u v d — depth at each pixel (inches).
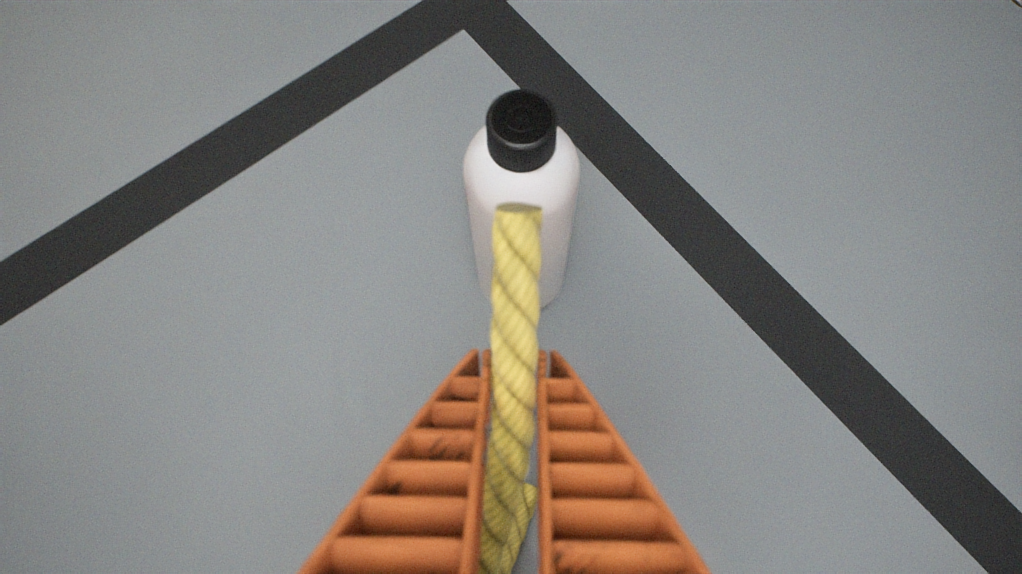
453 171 18.39
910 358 16.72
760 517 15.52
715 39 19.80
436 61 19.54
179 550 15.28
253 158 18.50
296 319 17.03
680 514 15.53
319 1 20.22
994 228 17.85
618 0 20.25
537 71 19.43
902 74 19.40
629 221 17.91
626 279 17.38
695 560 4.80
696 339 16.87
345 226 17.86
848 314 17.09
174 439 16.07
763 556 15.25
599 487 5.70
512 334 6.64
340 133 18.77
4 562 15.21
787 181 18.30
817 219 17.93
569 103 19.08
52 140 18.68
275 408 16.31
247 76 19.37
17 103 19.06
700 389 16.47
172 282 17.35
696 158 18.52
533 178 11.97
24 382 16.51
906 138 18.73
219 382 16.51
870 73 19.41
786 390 16.46
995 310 17.12
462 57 19.59
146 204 18.04
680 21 20.00
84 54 19.59
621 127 18.83
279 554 15.25
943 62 19.53
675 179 18.31
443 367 16.64
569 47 19.70
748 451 15.99
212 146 18.61
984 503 15.62
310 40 19.77
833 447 16.03
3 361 16.68
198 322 17.00
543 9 20.14
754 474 15.82
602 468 5.64
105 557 15.24
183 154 18.53
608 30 19.90
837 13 20.09
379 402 16.36
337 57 19.56
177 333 16.91
